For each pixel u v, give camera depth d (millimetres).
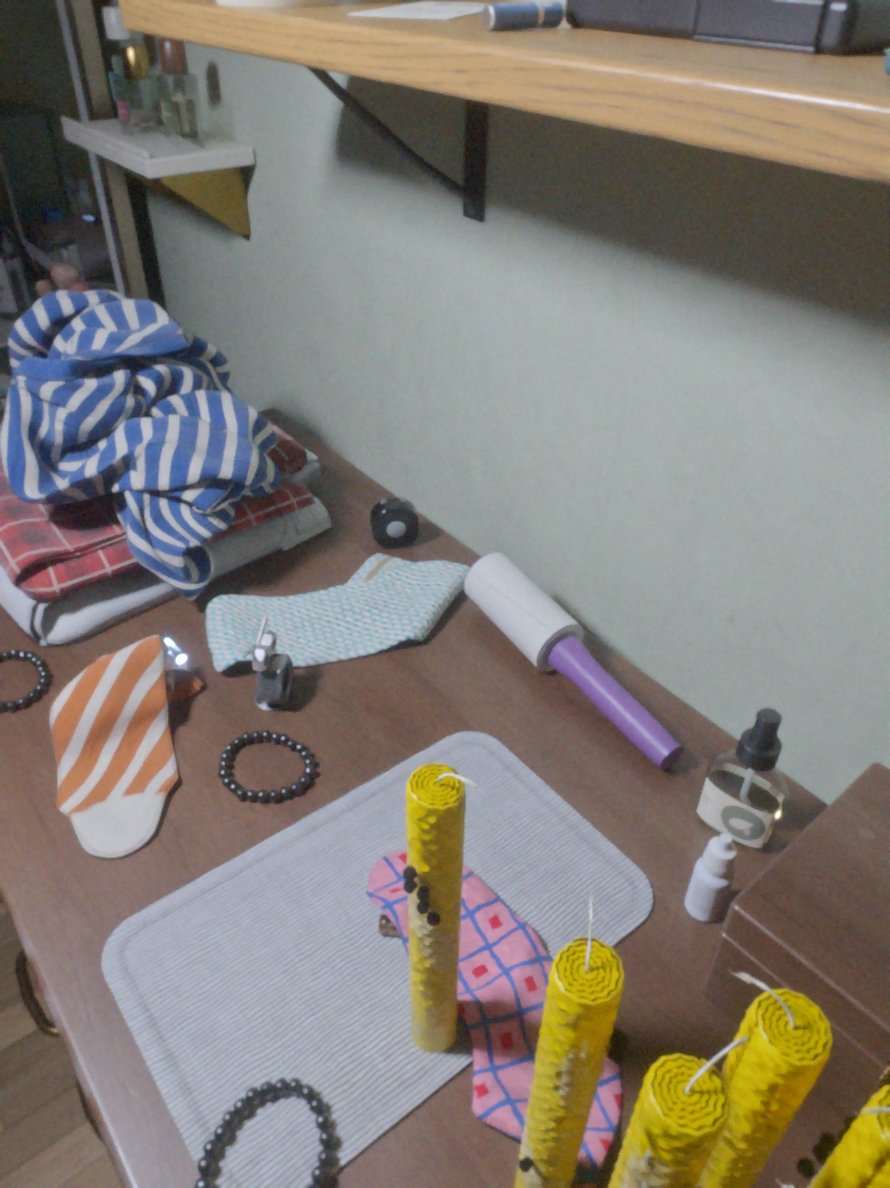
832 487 541
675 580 679
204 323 1240
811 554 571
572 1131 341
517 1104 432
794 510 569
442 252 759
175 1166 420
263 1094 438
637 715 627
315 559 826
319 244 916
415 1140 430
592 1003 282
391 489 985
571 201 623
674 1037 472
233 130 972
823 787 636
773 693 641
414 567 794
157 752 626
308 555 831
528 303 697
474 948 507
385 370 903
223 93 960
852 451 521
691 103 295
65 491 710
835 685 594
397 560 817
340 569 814
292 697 675
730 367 568
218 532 721
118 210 1183
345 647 718
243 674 698
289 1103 441
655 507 667
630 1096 447
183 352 848
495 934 513
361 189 820
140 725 633
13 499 769
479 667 707
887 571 532
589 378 673
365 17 461
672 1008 484
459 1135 432
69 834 573
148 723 635
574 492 736
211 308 1201
